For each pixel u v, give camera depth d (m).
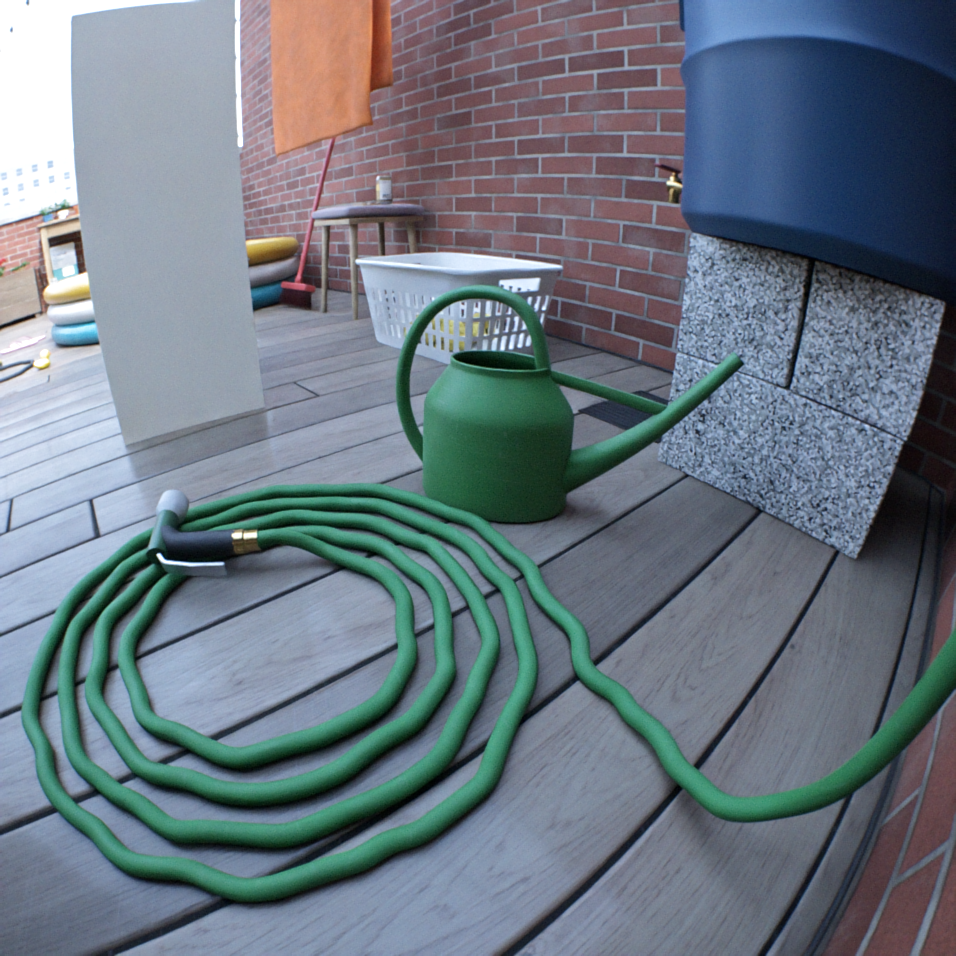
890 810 0.287
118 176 0.702
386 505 0.710
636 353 1.403
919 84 0.253
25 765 0.361
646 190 1.149
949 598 0.451
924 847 0.188
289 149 1.689
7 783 0.341
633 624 0.533
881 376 0.497
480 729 0.431
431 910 0.296
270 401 1.131
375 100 1.801
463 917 0.291
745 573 0.596
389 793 0.361
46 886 0.270
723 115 0.477
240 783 0.363
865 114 0.320
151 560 0.591
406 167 1.843
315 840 0.341
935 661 0.159
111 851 0.295
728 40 0.397
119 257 0.783
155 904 0.280
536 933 0.279
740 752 0.384
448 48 1.391
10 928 0.230
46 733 0.396
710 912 0.270
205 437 0.974
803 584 0.570
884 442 0.521
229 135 0.768
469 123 1.501
